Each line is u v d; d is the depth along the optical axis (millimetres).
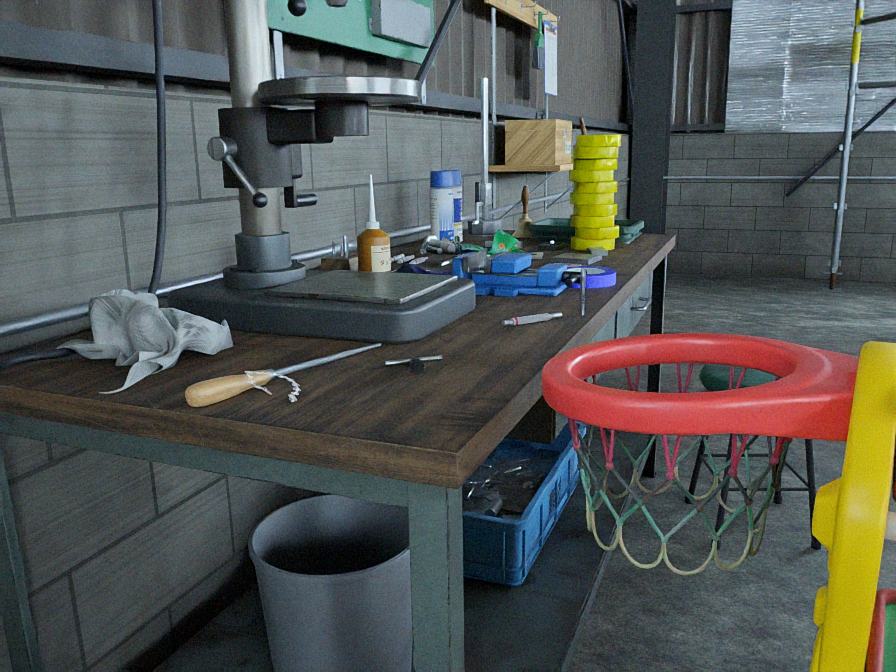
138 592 1400
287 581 1083
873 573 526
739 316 4834
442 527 715
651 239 2212
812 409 607
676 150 6337
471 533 1550
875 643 711
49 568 1210
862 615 543
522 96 3674
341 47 2088
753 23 5899
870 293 5517
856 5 5188
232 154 1161
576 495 1954
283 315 1097
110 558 1330
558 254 1925
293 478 777
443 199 2103
